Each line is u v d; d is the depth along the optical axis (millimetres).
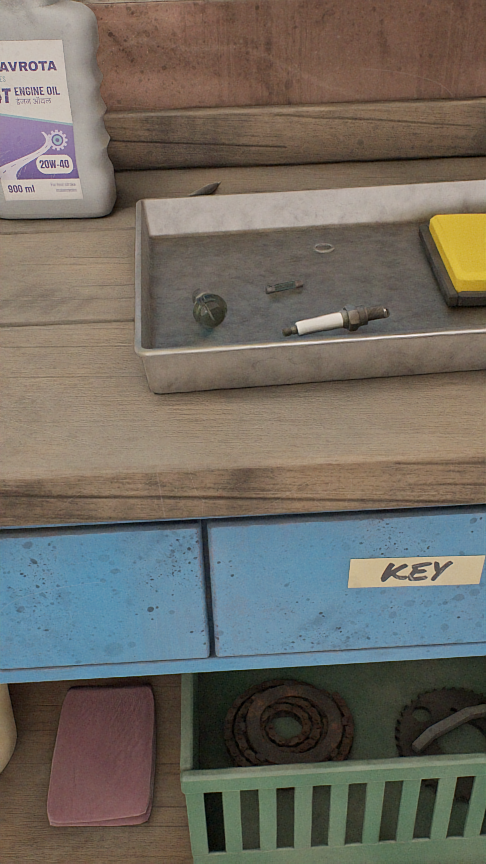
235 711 1108
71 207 791
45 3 701
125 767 1042
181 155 910
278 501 488
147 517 489
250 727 1083
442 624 583
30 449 489
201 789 836
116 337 601
